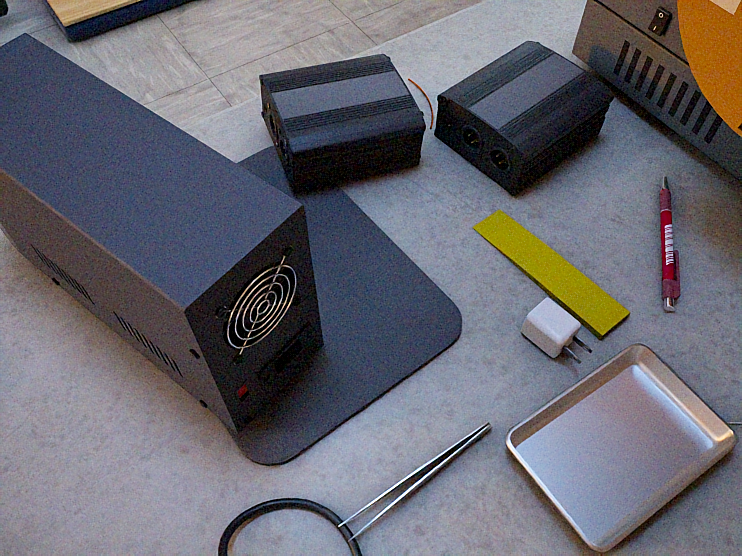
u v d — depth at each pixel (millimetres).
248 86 1764
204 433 452
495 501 428
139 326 413
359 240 539
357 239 540
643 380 475
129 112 399
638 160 598
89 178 369
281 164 586
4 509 423
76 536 414
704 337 497
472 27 706
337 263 526
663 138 614
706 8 433
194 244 341
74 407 462
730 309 510
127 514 422
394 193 574
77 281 448
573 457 443
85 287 444
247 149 602
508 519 421
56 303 509
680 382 457
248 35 1885
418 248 541
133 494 429
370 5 1969
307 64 1816
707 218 561
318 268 524
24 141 386
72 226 351
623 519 420
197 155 378
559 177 586
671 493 413
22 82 417
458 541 414
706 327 501
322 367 475
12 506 424
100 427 454
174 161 375
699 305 512
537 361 484
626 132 618
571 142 577
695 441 450
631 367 480
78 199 360
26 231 447
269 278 375
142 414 459
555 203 569
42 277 523
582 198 572
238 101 1731
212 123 621
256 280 371
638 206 568
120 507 424
